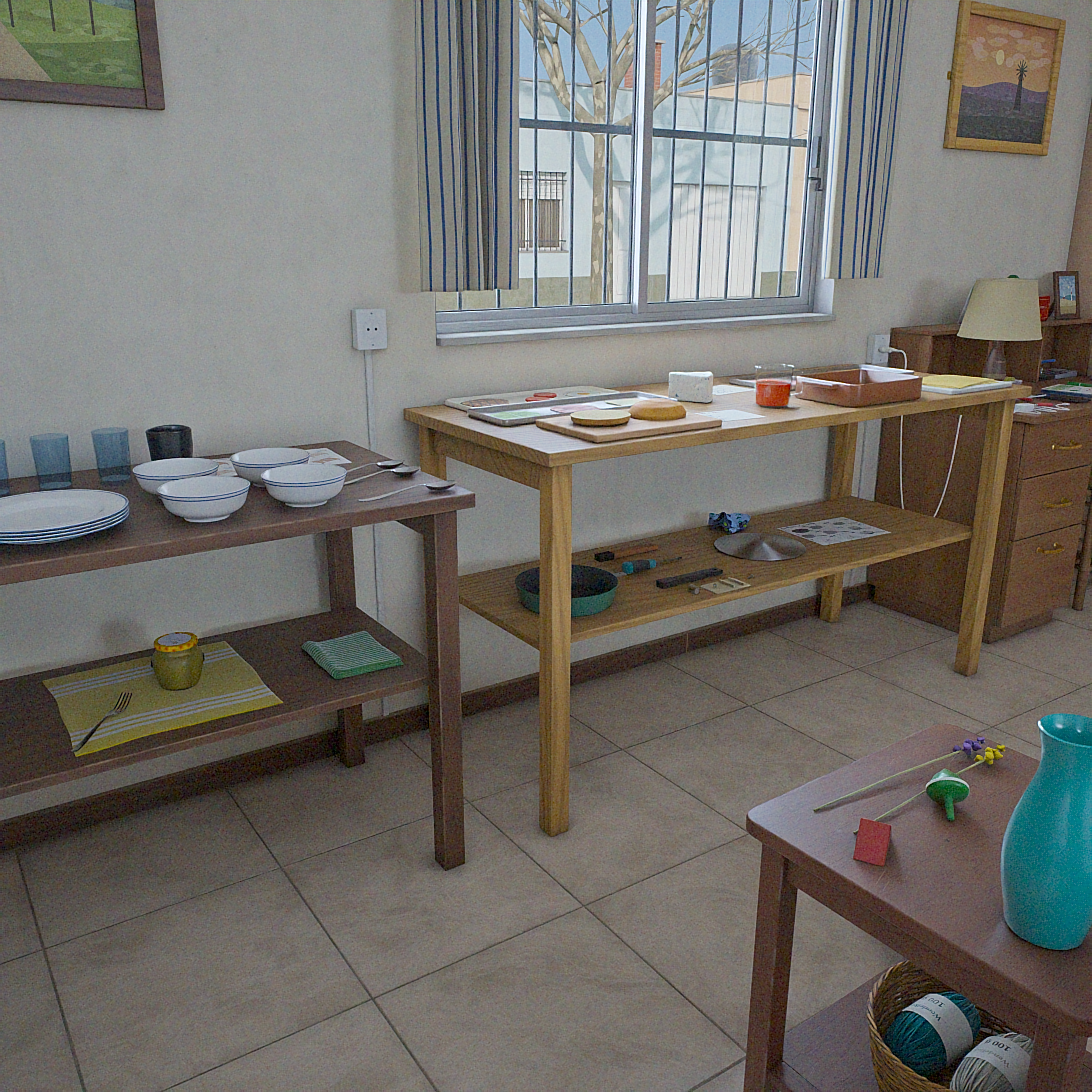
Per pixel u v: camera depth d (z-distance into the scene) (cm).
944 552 328.5
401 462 205.1
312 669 201.1
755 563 260.1
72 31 182.8
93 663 203.8
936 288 339.9
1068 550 327.4
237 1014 168.6
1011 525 307.4
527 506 267.2
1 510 161.6
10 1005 170.5
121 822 223.6
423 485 190.0
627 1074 156.6
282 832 219.9
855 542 278.1
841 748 256.3
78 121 187.7
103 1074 156.5
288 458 197.2
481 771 245.1
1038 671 301.8
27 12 178.3
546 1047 161.8
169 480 174.9
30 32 179.3
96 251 194.8
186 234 203.1
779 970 129.6
